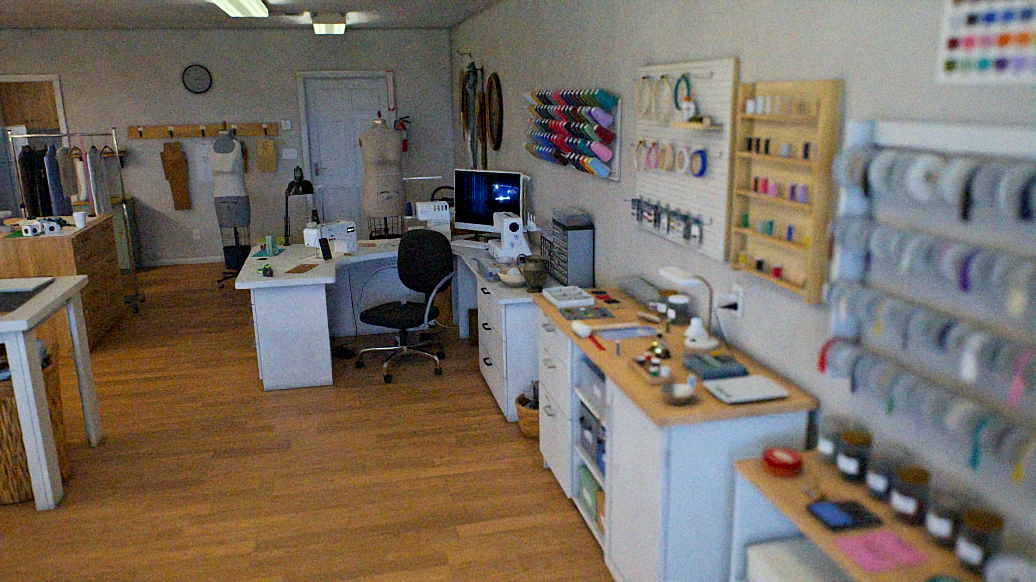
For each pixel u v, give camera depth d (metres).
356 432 4.401
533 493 3.697
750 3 2.633
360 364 5.412
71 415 4.711
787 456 2.171
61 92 8.289
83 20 7.420
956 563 1.743
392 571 3.112
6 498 3.665
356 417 4.606
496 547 3.263
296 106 8.843
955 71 1.790
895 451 2.004
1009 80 1.649
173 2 6.158
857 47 2.118
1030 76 1.599
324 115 9.007
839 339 2.162
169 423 4.569
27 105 11.302
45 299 3.715
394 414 4.639
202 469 3.995
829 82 2.177
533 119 5.147
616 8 3.845
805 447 2.505
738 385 2.488
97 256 6.148
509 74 6.233
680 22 3.163
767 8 2.534
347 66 8.861
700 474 2.389
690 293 3.256
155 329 6.438
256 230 9.070
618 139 3.913
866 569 1.723
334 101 9.008
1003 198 1.542
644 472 2.509
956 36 1.780
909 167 1.783
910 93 1.937
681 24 3.155
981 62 1.717
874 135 2.059
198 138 8.696
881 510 1.966
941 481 1.930
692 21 3.059
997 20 1.668
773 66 2.525
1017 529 1.716
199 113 8.637
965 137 1.763
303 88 8.814
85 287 5.809
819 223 2.277
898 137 1.972
